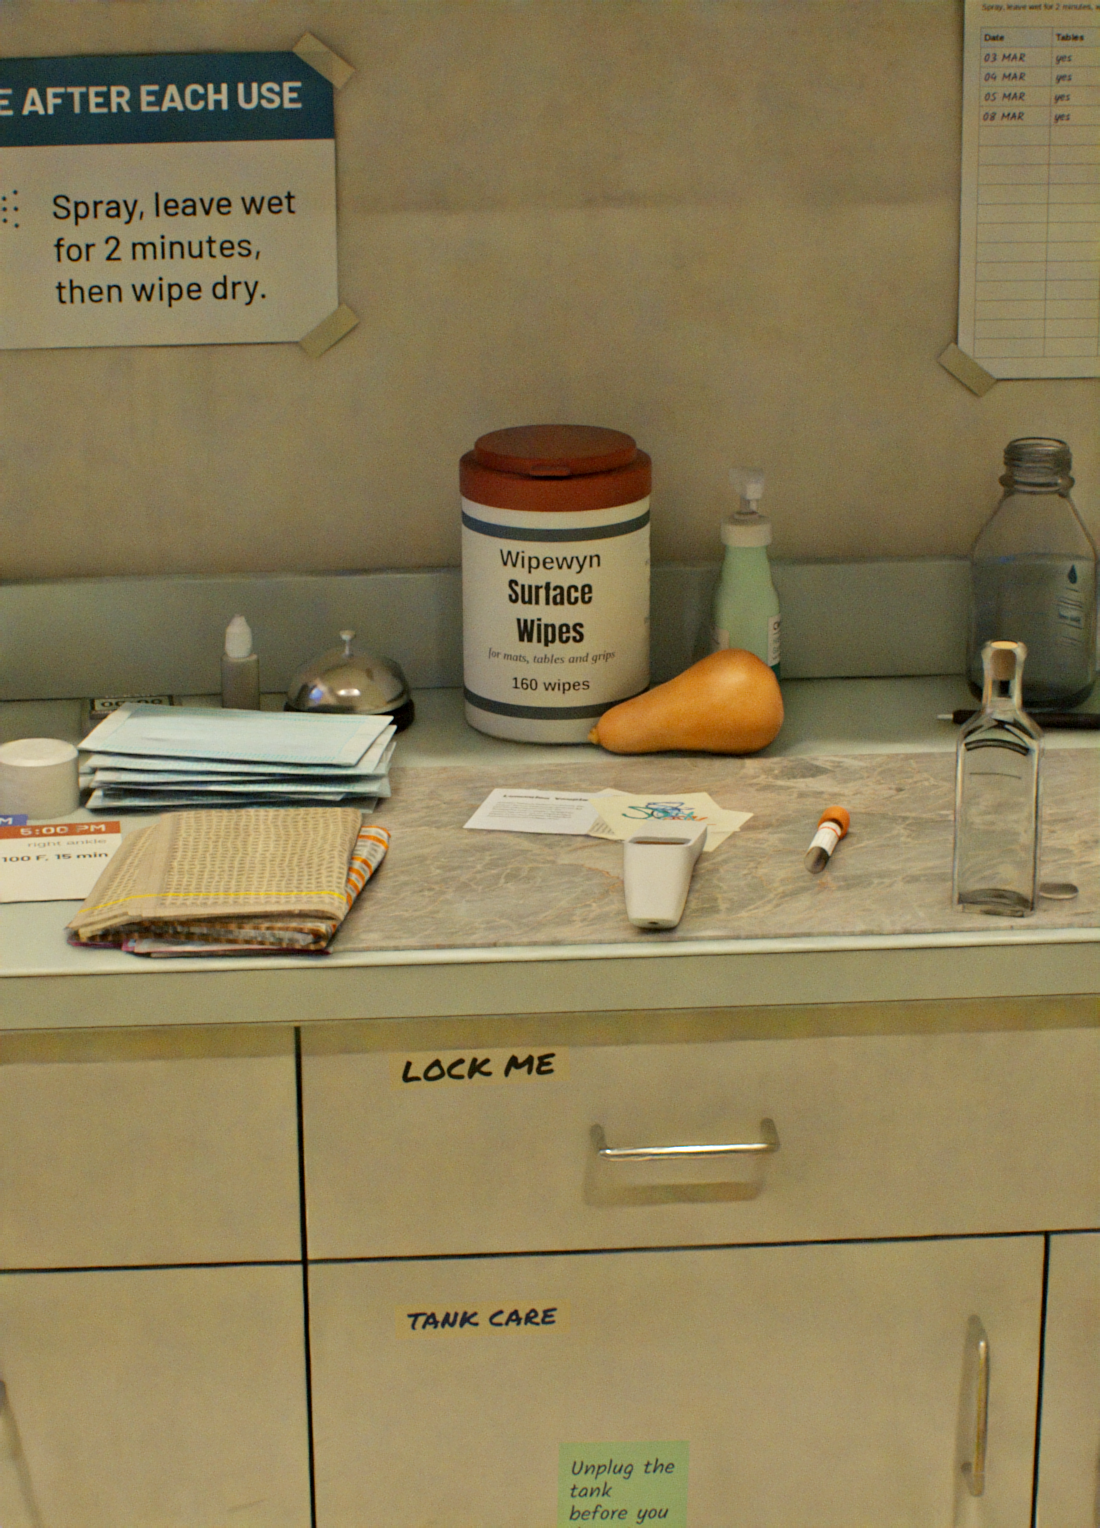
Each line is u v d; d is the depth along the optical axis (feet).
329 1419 6.963
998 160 7.968
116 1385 6.910
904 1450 7.072
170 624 8.090
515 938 6.660
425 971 6.608
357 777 7.377
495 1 7.799
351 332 7.998
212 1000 6.596
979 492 8.210
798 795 7.423
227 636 7.804
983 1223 6.933
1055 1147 6.895
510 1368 6.956
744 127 7.920
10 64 7.753
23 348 7.957
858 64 7.895
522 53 7.837
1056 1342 7.024
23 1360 6.880
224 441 8.053
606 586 7.694
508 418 8.082
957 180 7.988
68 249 7.884
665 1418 7.013
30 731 7.907
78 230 7.873
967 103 7.924
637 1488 7.053
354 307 7.982
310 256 7.927
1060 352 8.110
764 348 8.074
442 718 7.973
